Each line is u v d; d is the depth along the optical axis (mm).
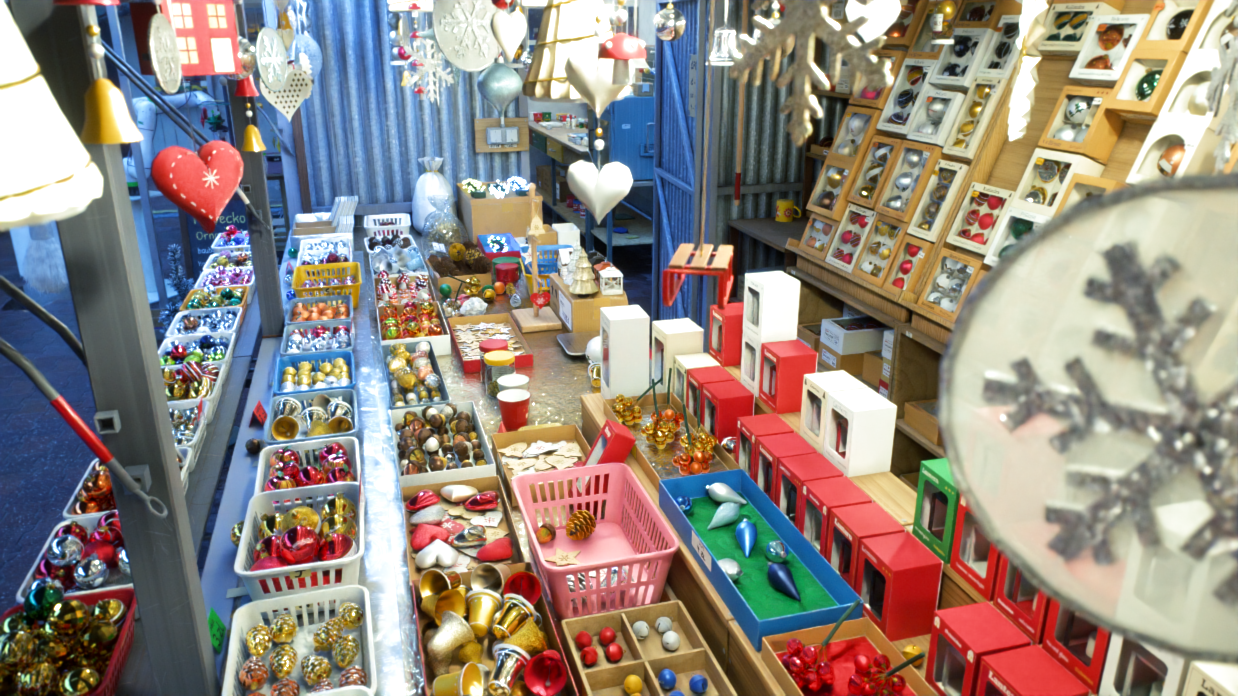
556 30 787
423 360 2206
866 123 3582
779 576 1211
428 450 1786
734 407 1611
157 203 9832
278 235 6959
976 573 1055
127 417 986
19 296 999
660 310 5549
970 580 1068
